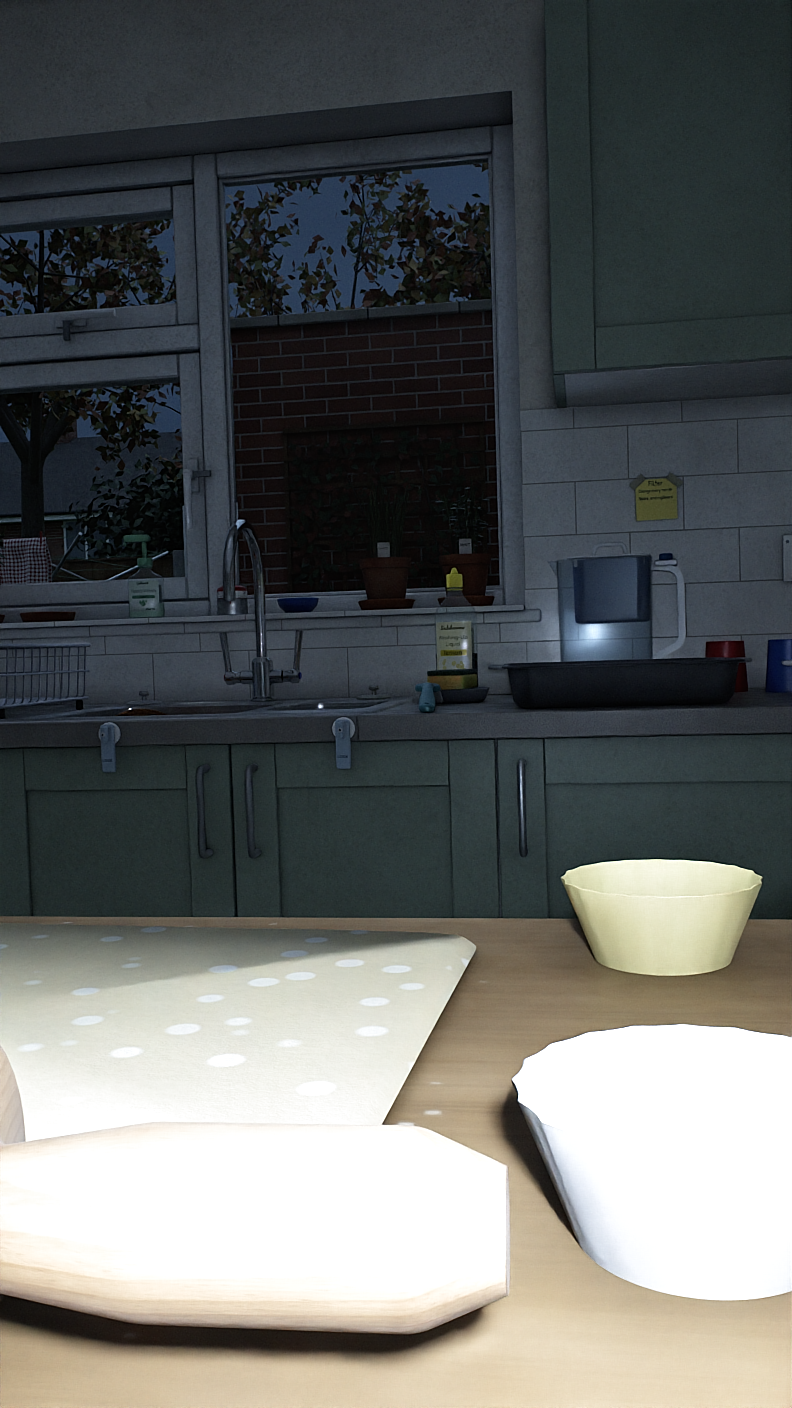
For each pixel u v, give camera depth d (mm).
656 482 2243
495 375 2438
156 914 1837
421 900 1773
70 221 2580
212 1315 155
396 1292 150
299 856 1798
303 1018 327
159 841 1830
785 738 1676
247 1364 179
